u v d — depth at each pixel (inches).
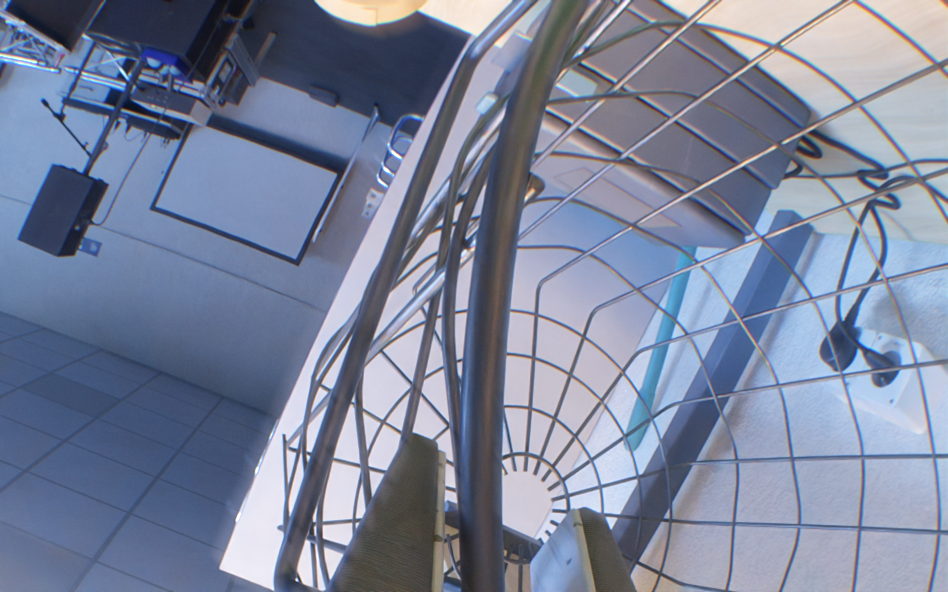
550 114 19.17
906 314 23.95
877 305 25.86
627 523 36.33
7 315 227.38
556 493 52.76
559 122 19.00
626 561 36.99
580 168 21.63
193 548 140.37
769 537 29.27
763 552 29.35
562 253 45.56
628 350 48.61
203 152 201.35
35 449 145.49
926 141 15.67
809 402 29.11
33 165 207.10
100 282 228.73
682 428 34.24
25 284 225.48
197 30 95.59
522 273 46.04
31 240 112.93
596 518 3.56
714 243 21.89
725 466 34.18
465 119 41.34
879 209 22.97
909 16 10.52
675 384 41.75
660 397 43.07
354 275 45.48
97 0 86.50
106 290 230.19
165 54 98.47
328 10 18.67
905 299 24.14
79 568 115.09
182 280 231.65
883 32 11.93
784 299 33.00
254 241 213.61
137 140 208.48
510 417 50.21
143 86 120.50
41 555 112.69
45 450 147.38
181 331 239.16
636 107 18.76
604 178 21.38
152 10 92.76
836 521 25.49
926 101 13.61
